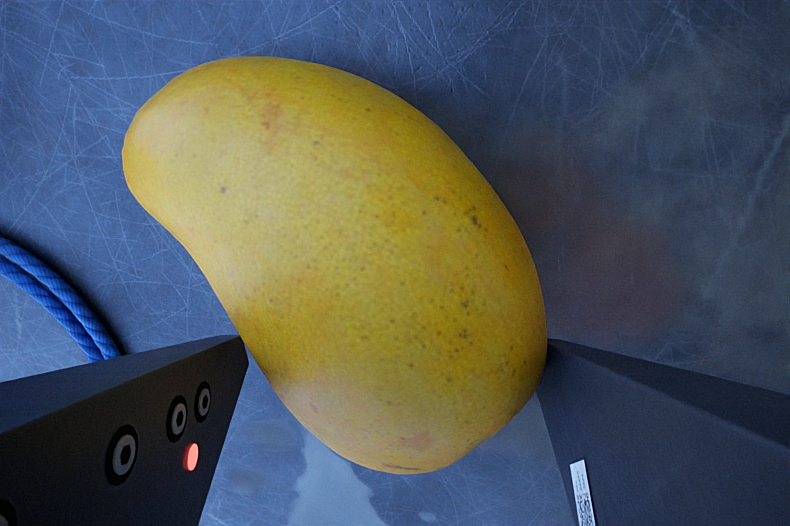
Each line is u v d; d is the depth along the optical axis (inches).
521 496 7.15
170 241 6.12
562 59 4.70
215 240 3.65
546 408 4.45
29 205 6.17
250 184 3.46
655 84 4.68
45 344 7.13
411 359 3.46
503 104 4.94
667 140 4.87
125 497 2.66
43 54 5.33
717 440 2.12
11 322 7.04
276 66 3.73
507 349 3.67
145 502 2.88
